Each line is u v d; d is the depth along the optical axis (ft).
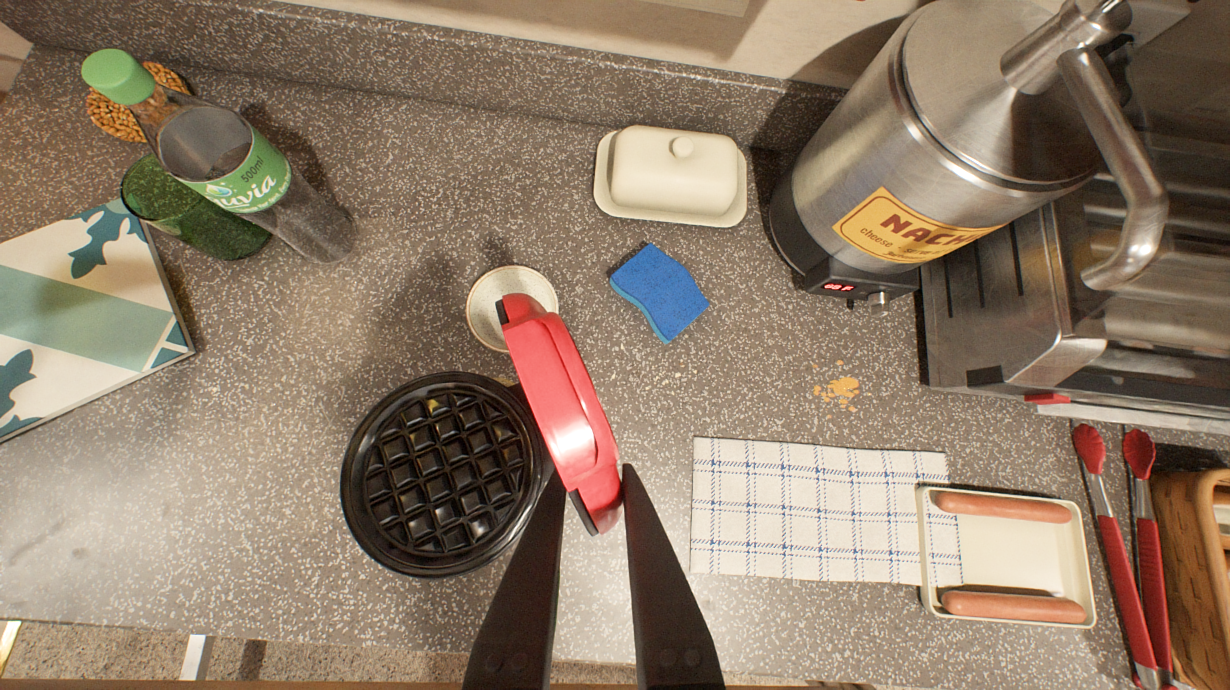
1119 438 1.721
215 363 1.506
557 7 1.428
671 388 1.619
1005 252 1.409
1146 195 0.765
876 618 1.489
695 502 1.518
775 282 1.757
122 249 1.537
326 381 1.523
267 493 1.425
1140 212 0.769
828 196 1.375
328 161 1.719
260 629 1.335
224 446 1.447
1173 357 1.551
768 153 1.900
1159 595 1.517
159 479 1.408
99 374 1.434
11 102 1.668
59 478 1.386
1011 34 1.094
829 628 1.469
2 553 1.326
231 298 1.563
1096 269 0.825
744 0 1.341
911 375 1.711
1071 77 0.912
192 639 3.388
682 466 1.555
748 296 1.732
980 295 1.480
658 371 1.630
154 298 1.506
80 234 1.537
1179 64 1.404
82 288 1.494
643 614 0.417
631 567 0.494
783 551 1.504
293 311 1.570
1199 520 1.471
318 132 1.745
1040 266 1.292
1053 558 1.579
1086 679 1.499
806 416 1.636
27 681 1.476
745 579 1.484
